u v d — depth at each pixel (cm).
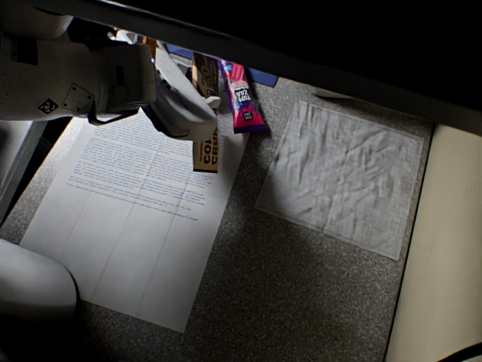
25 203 60.2
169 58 54.0
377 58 11.3
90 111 42.3
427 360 38.2
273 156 63.1
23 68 35.4
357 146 63.4
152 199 60.1
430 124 65.1
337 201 59.3
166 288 54.2
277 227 57.8
